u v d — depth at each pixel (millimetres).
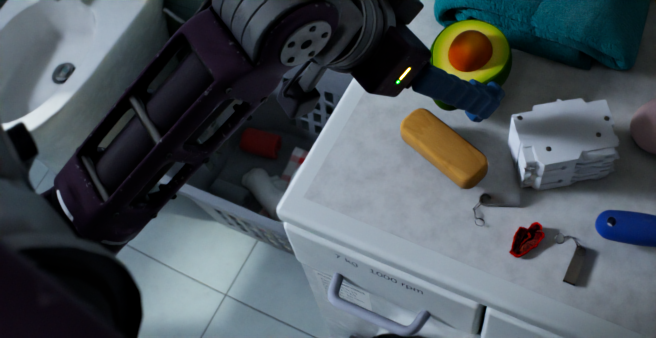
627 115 739
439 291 706
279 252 1653
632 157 715
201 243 1687
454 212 711
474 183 698
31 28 1631
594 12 748
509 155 734
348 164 751
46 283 133
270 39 451
